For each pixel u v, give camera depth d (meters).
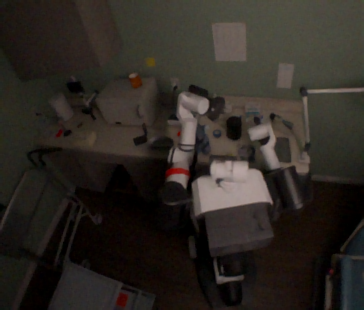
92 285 1.076
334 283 1.102
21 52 1.394
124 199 2.413
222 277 1.414
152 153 1.537
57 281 1.868
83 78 1.902
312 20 1.023
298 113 1.537
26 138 1.878
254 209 0.660
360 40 0.982
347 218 1.749
